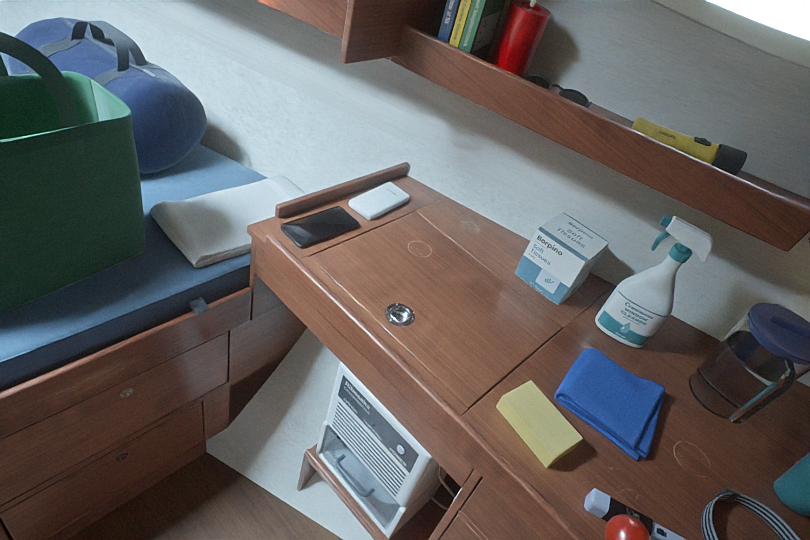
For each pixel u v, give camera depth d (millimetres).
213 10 1312
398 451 1023
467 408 855
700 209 899
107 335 975
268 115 1374
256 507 1420
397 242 1111
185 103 1196
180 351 1110
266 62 1321
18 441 974
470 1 932
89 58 1153
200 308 1065
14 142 755
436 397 828
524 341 995
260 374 1437
